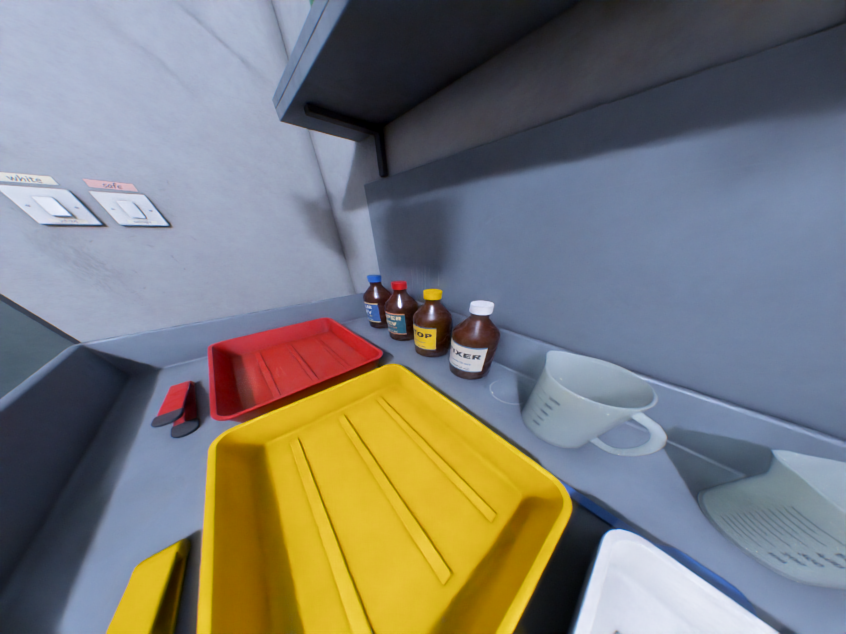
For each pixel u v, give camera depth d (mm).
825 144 147
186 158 508
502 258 362
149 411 354
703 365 246
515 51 238
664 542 202
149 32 407
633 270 250
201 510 227
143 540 205
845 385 186
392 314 520
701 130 177
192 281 628
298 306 584
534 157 265
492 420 335
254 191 610
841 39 130
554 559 192
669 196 205
